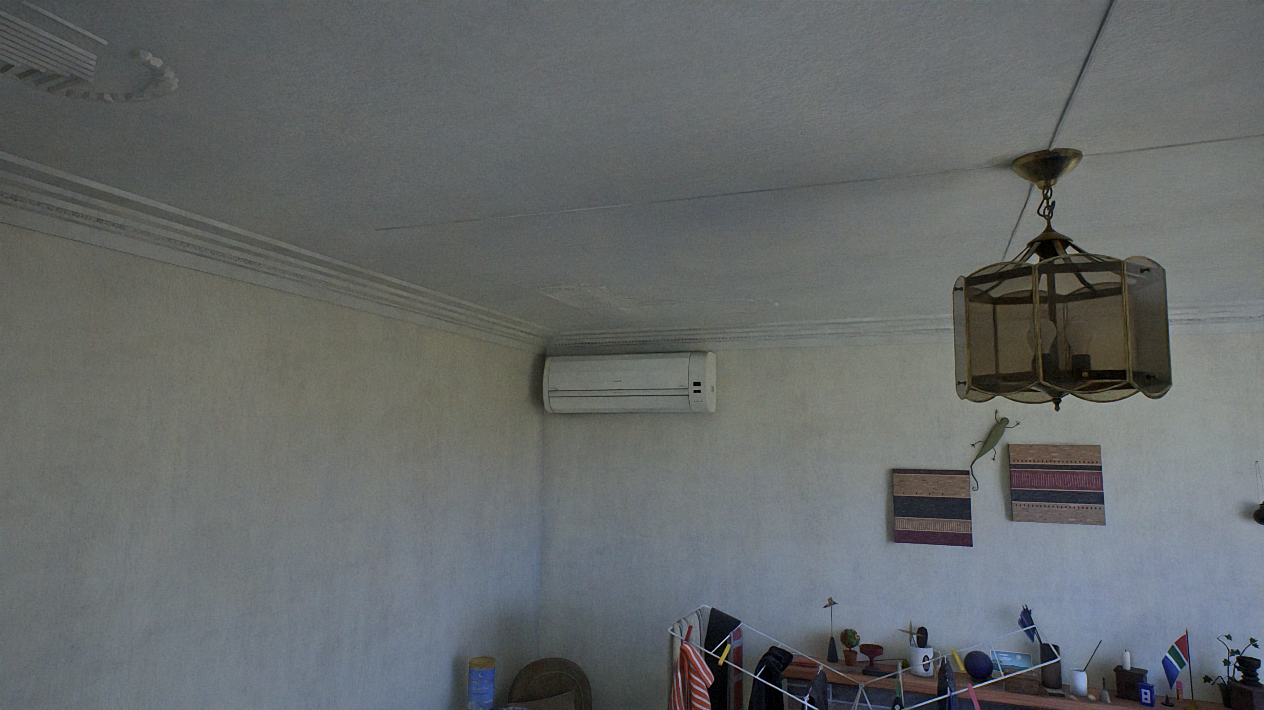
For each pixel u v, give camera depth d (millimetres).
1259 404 3053
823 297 2965
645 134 1428
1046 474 3239
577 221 1985
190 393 2124
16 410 1731
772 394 3681
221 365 2218
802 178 1655
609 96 1275
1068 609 3193
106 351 1915
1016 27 1067
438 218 1973
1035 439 3292
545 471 4039
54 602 1795
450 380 3276
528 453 3904
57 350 1812
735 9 1022
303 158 1572
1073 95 1264
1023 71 1189
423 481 3082
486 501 3519
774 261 2395
